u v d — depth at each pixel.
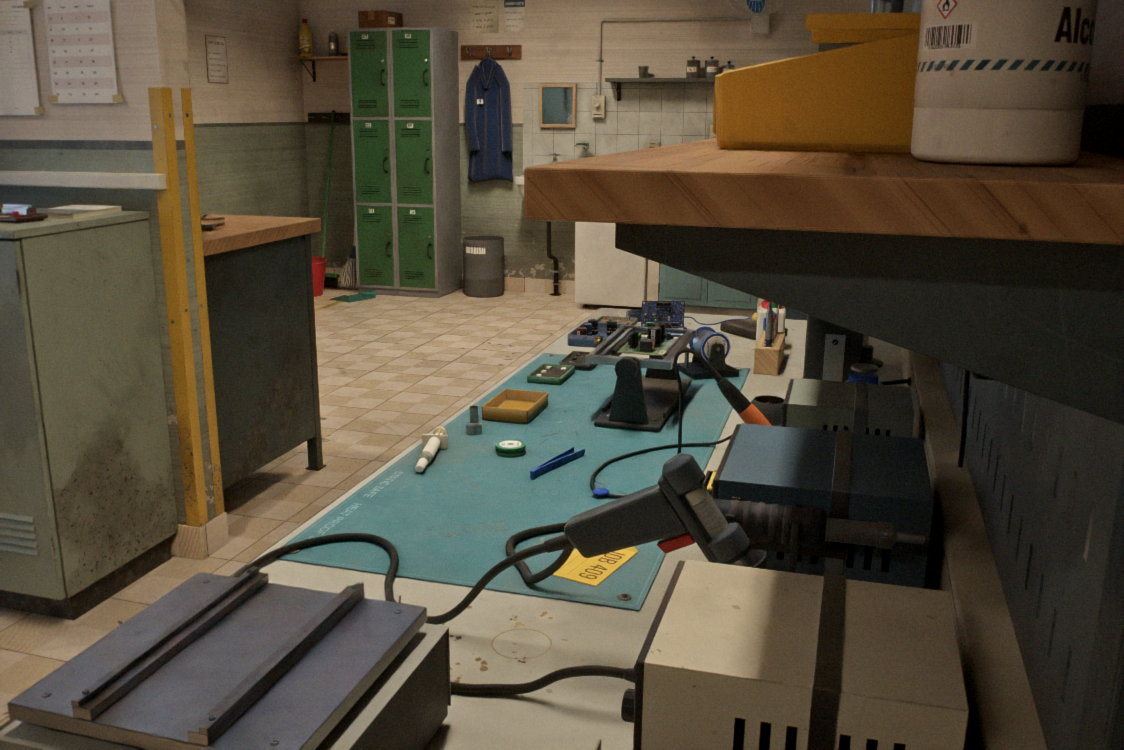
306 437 3.576
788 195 0.357
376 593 0.998
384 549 1.093
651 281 6.489
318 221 3.494
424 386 4.798
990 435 0.963
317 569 1.049
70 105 2.682
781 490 0.945
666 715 0.644
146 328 2.720
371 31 6.730
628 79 6.601
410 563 1.060
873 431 1.264
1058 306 0.364
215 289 2.992
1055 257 0.361
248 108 6.796
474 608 0.970
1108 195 0.328
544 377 1.759
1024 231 0.338
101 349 2.559
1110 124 0.600
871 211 0.350
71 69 2.649
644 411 1.509
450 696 0.783
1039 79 0.414
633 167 0.382
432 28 6.585
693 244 0.396
